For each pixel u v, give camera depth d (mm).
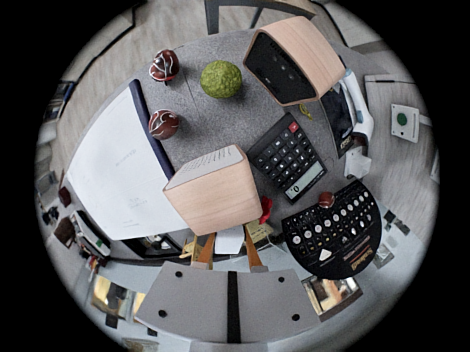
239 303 55
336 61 59
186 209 121
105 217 221
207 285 68
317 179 218
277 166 205
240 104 167
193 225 133
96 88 480
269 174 210
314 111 181
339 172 259
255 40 68
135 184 194
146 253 369
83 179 154
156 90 133
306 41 51
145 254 364
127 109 129
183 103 154
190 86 142
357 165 212
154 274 303
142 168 183
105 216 219
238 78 112
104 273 263
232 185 114
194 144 187
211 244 139
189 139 182
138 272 308
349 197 262
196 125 174
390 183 151
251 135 193
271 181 222
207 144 191
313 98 94
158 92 135
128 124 142
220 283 72
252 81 150
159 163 185
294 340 889
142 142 163
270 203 213
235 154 134
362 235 180
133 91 115
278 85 125
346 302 1055
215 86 113
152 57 583
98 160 151
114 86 596
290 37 50
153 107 145
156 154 176
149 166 184
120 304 548
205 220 131
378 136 162
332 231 228
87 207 193
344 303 1069
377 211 190
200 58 120
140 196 208
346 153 231
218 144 193
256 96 163
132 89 113
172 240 292
